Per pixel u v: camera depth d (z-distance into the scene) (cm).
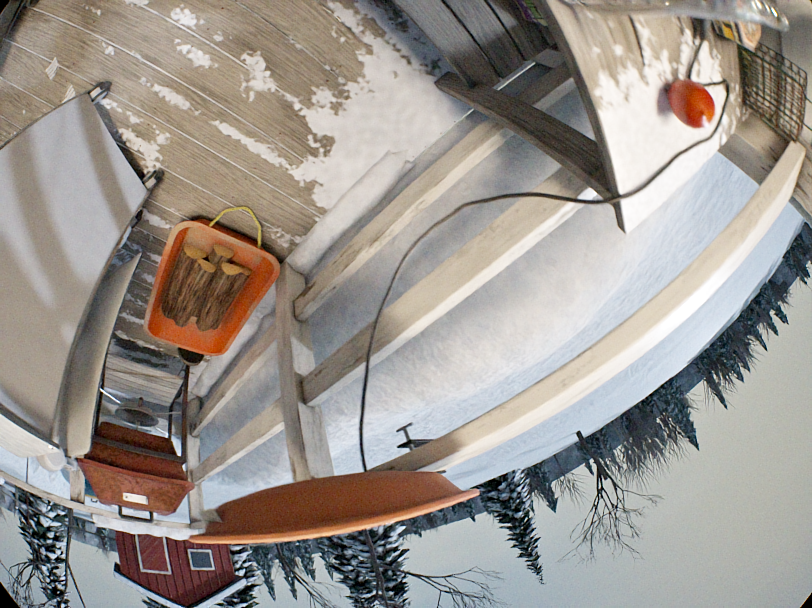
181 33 45.4
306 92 74.6
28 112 26.6
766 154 23.1
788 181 18.8
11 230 19.3
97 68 37.1
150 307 96.6
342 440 154.5
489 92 62.9
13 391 15.9
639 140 25.8
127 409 99.5
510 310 91.3
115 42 35.0
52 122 26.4
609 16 14.5
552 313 90.3
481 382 105.2
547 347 98.7
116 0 24.1
